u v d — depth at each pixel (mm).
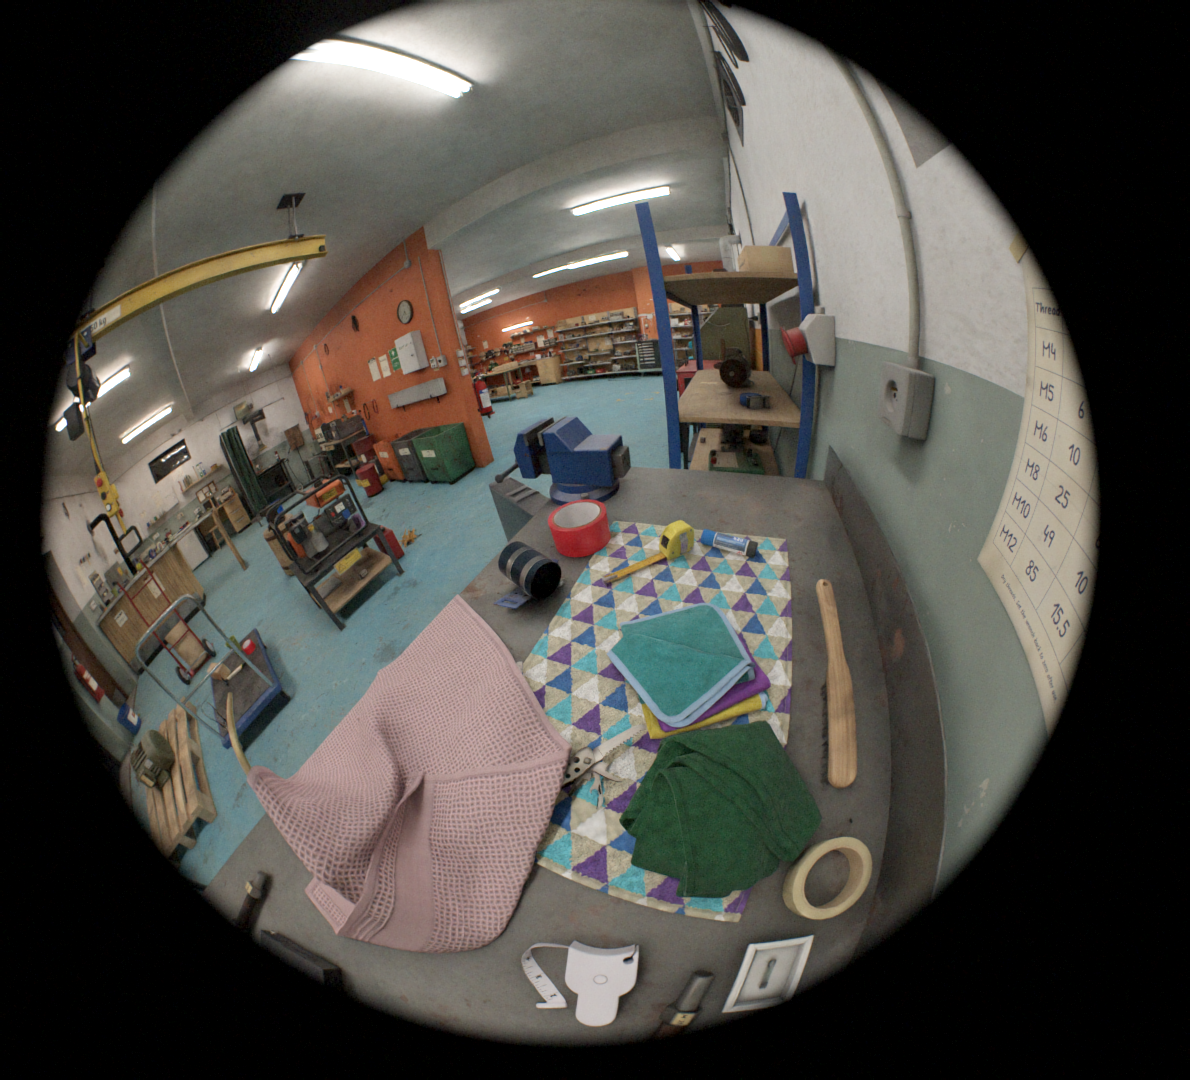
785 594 369
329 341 3895
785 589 376
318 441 4924
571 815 203
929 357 176
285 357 4540
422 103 572
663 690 278
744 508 569
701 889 106
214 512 2394
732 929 72
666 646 318
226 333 1940
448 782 231
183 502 3182
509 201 1847
